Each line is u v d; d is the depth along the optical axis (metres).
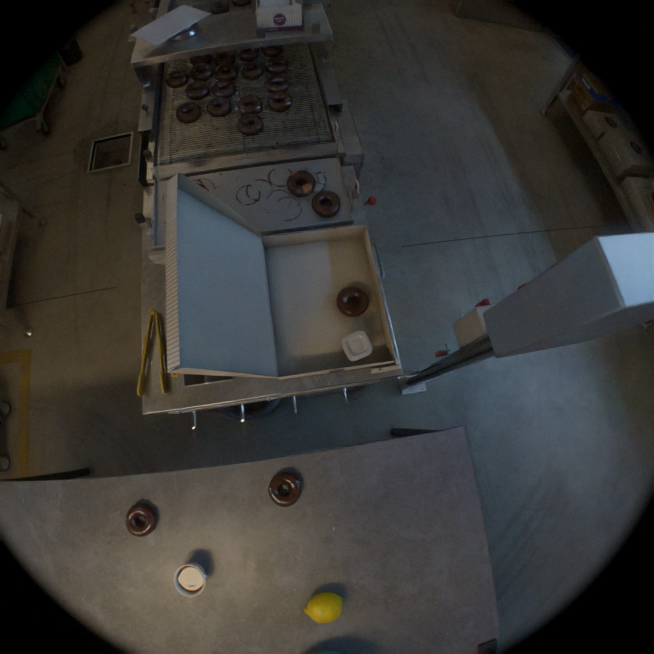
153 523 0.854
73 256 1.965
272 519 0.887
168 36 0.993
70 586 0.807
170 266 0.613
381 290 0.978
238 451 1.653
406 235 2.027
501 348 0.680
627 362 1.806
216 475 0.919
